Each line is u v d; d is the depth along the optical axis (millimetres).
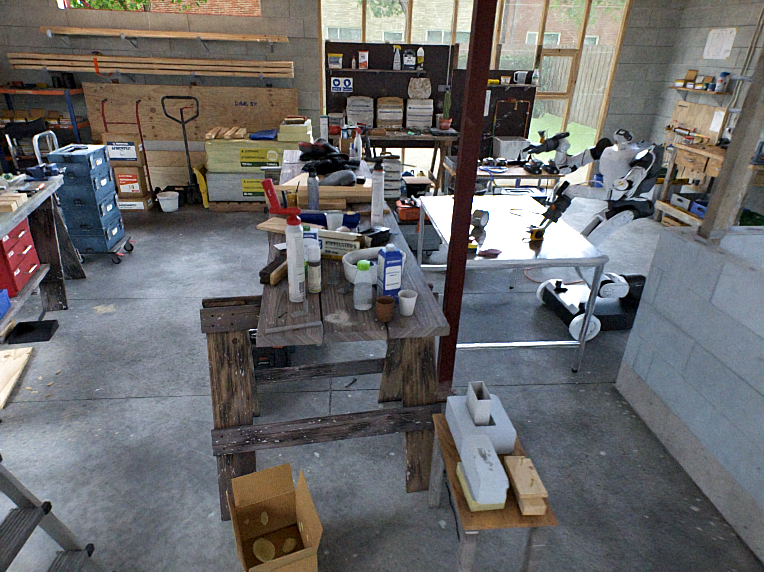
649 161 2938
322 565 1934
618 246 5094
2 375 2918
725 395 2150
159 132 6149
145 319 3556
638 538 2082
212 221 5464
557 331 3553
